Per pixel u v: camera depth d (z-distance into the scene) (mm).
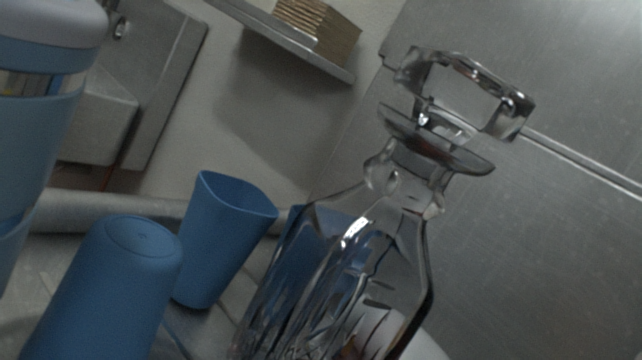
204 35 888
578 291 457
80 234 394
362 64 674
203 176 379
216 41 866
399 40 639
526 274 486
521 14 549
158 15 888
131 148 897
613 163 478
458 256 529
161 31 876
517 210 498
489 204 515
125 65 935
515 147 506
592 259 453
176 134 905
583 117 499
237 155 803
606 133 485
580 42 509
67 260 356
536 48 535
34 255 342
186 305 370
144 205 427
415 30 627
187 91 900
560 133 511
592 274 452
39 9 132
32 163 163
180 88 903
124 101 840
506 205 505
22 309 291
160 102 888
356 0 693
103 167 1041
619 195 446
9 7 124
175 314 363
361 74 673
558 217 475
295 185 721
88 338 224
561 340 460
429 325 539
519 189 499
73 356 225
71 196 375
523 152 501
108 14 912
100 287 220
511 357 485
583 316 452
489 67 564
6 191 156
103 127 834
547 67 526
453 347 521
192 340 346
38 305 301
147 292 228
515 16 553
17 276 314
